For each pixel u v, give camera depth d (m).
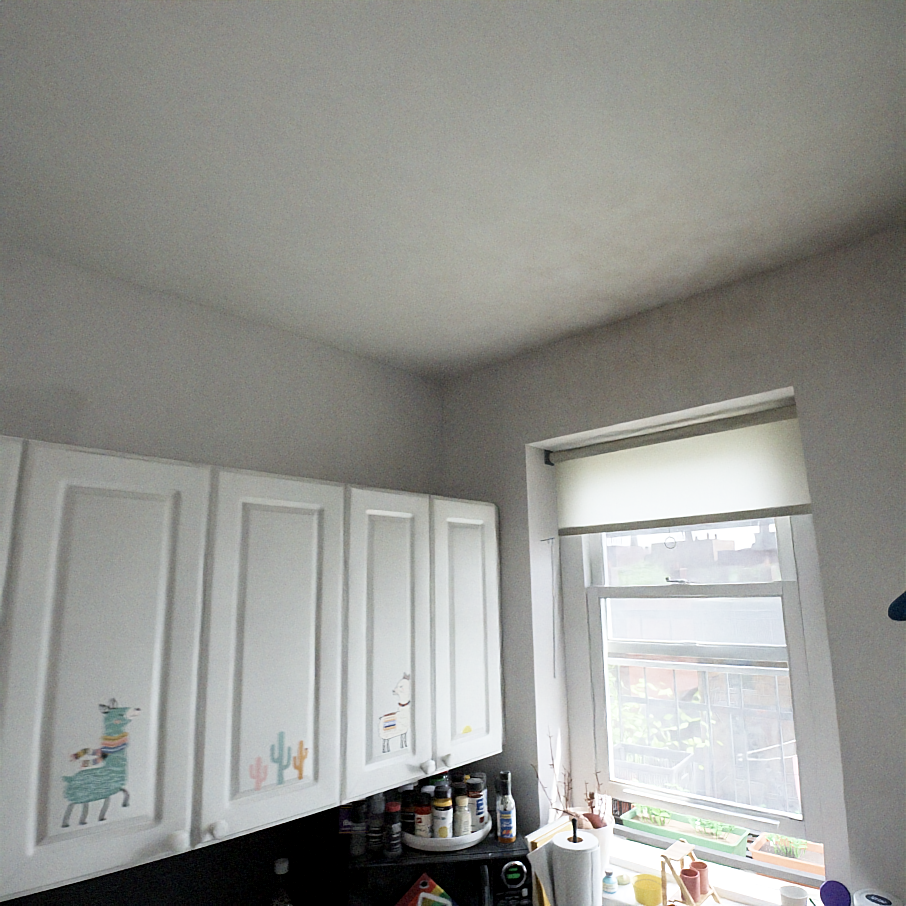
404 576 1.540
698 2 0.749
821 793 1.329
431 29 0.794
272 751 1.193
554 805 1.727
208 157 1.033
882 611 1.176
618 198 1.175
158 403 1.463
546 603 1.865
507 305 1.639
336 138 1.000
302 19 0.772
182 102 0.905
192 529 1.157
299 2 0.747
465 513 1.754
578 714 1.822
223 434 1.579
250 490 1.263
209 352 1.588
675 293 1.576
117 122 0.938
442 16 0.774
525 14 0.772
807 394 1.346
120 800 0.974
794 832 1.361
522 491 1.905
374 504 1.508
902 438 1.197
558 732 1.800
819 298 1.355
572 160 1.064
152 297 1.494
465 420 2.138
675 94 0.909
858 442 1.256
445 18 0.778
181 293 1.527
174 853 1.022
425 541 1.616
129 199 1.138
